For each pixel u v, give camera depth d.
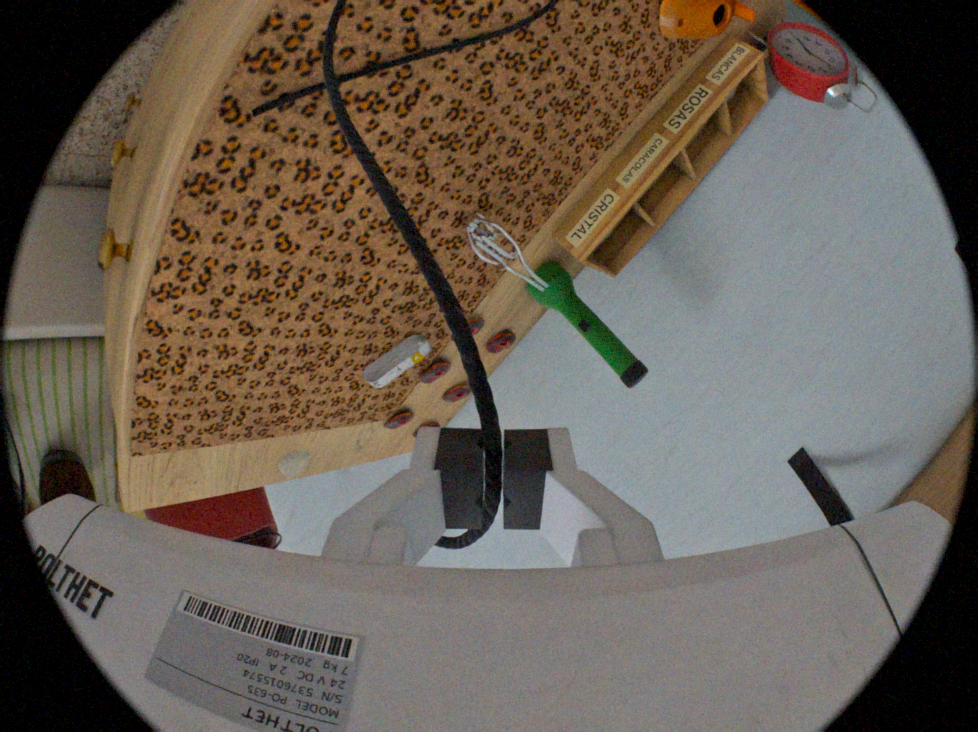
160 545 0.051
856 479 0.336
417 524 0.083
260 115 0.154
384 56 0.167
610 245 0.466
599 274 0.501
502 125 0.253
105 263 0.229
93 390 0.463
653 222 0.426
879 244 0.307
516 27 0.186
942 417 0.266
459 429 0.099
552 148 0.300
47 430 0.417
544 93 0.247
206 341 0.236
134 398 0.218
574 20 0.202
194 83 0.182
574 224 0.389
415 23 0.159
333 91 0.114
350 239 0.257
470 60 0.197
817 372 0.365
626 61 0.255
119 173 0.428
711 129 0.385
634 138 0.349
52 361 0.375
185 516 0.474
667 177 0.422
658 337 0.466
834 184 0.330
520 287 0.449
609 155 0.352
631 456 0.489
